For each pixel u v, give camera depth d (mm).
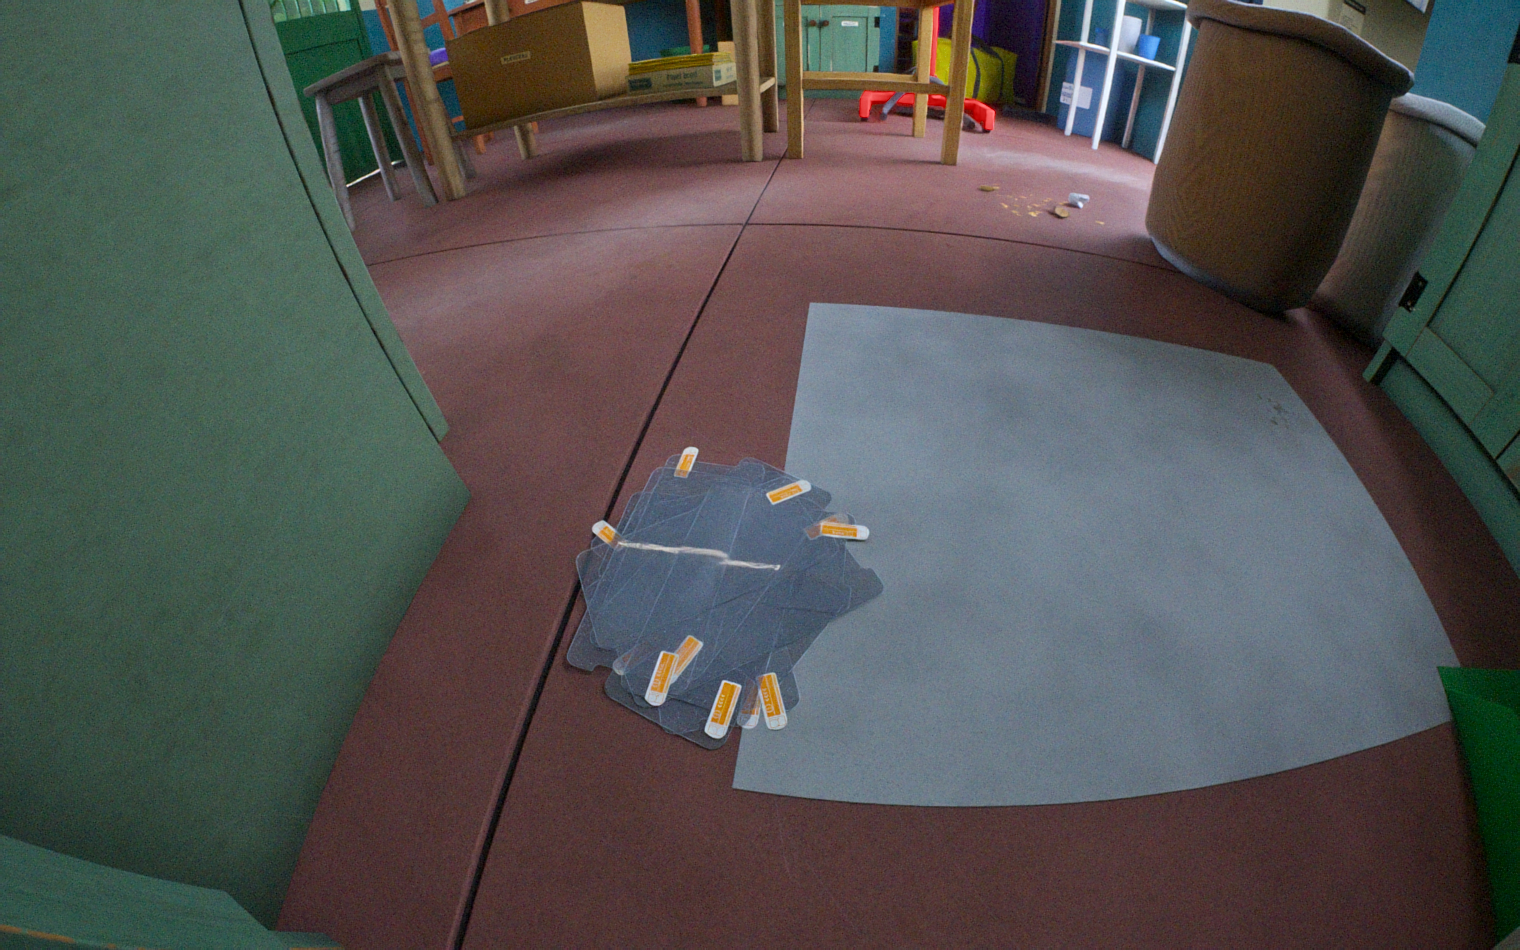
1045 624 248
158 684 108
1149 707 206
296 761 173
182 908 64
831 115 1561
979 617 256
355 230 1096
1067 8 1677
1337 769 149
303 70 1573
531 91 954
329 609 210
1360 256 427
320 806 180
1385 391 386
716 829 191
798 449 353
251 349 156
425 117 914
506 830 187
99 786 70
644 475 344
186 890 74
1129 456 332
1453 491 260
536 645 257
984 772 199
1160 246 616
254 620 162
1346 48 216
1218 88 393
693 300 522
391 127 2319
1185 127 478
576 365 448
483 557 300
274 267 160
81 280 72
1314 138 317
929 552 288
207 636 136
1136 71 1351
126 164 76
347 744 208
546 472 352
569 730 224
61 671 67
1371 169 361
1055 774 192
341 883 154
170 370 117
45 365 64
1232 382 397
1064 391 389
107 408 91
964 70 808
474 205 995
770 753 215
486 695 236
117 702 87
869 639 253
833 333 459
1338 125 286
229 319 142
